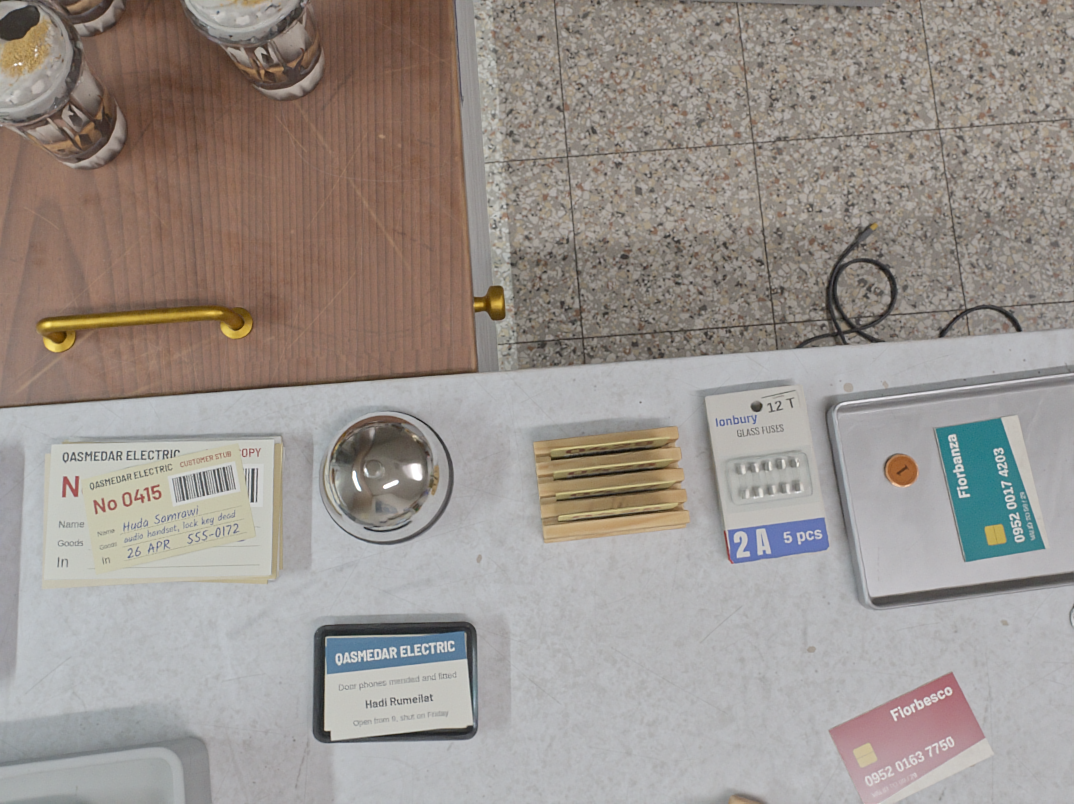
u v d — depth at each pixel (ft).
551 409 2.199
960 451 2.159
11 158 2.376
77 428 2.203
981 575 2.122
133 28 2.427
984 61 5.547
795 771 2.072
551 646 2.117
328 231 2.339
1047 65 5.540
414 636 2.074
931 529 2.139
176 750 1.949
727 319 5.326
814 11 5.606
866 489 2.154
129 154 2.375
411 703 2.047
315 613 2.133
